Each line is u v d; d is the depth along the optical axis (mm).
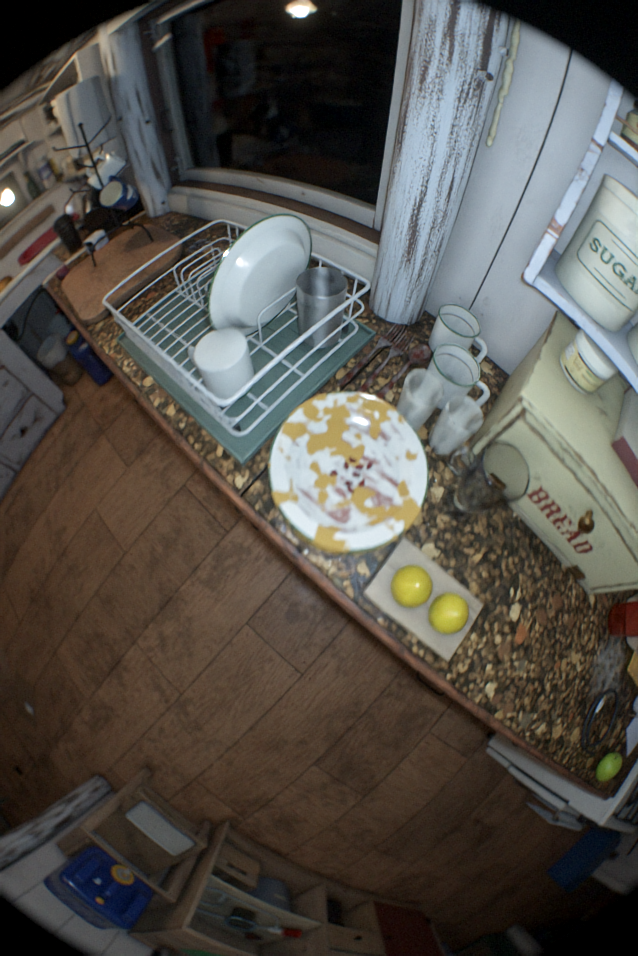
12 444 1288
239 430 487
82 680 1132
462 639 400
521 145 177
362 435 457
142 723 1098
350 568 441
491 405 523
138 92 256
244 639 1242
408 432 439
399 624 419
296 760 1084
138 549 1337
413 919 518
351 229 547
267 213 598
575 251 204
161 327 565
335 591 453
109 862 361
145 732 1085
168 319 571
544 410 293
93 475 1437
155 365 535
